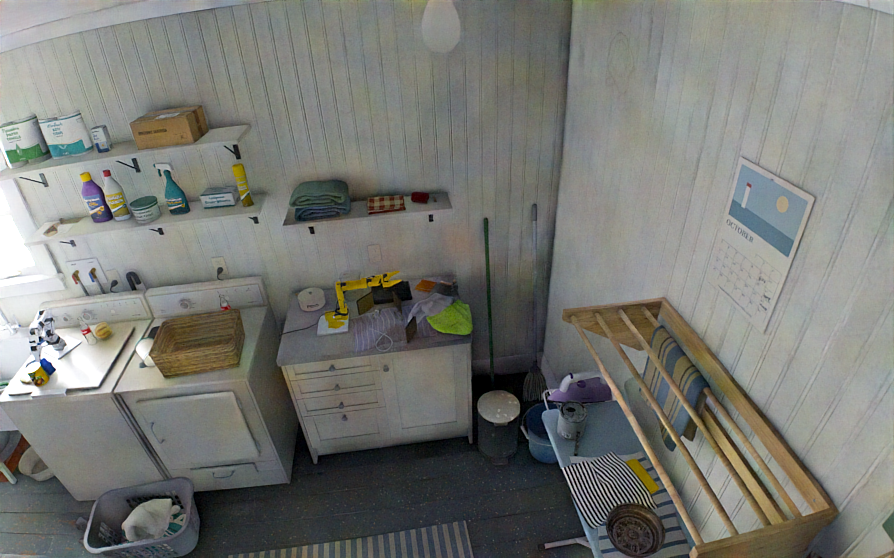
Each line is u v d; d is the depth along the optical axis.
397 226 2.711
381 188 2.573
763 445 1.246
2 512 2.574
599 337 2.364
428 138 2.454
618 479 1.723
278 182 2.483
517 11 2.164
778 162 1.093
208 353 2.228
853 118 0.860
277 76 2.194
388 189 2.581
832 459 1.000
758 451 1.268
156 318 2.704
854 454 0.935
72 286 2.650
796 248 1.065
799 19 0.945
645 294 1.856
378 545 2.442
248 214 2.298
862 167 0.858
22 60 1.954
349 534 2.507
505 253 2.904
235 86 2.192
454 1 2.110
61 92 2.072
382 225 2.696
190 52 2.078
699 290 1.497
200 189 2.446
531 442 2.790
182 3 1.941
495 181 2.633
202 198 2.342
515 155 2.563
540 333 3.306
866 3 0.751
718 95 1.277
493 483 2.729
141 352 2.318
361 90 2.281
